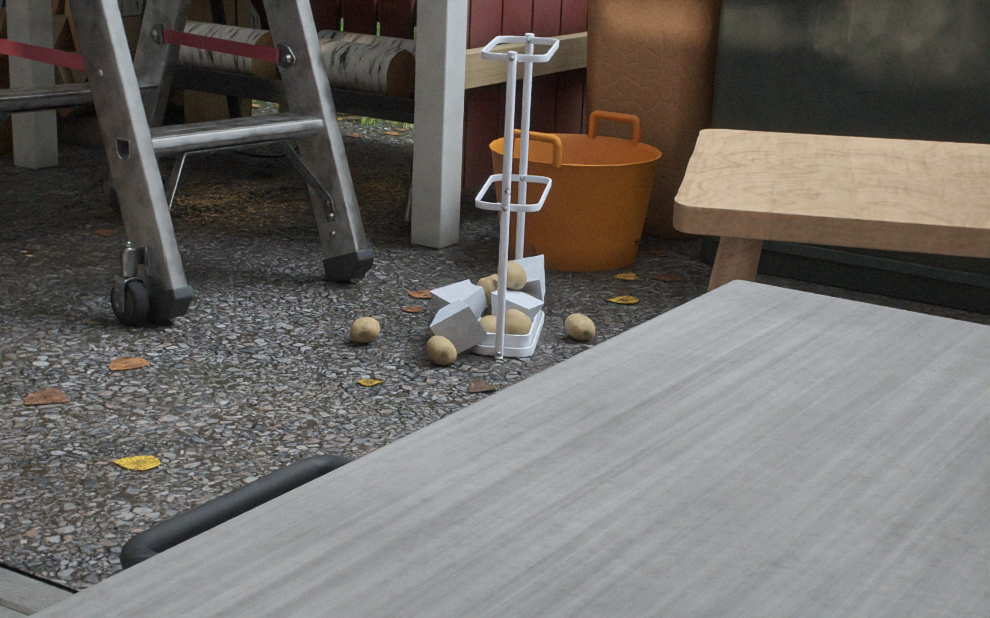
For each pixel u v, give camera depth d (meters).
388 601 0.539
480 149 3.332
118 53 2.535
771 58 2.958
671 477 0.656
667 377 0.780
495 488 0.637
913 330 0.876
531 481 0.645
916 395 0.770
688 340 0.840
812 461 0.680
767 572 0.573
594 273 3.018
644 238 3.306
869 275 2.950
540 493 0.634
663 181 3.270
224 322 2.616
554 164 2.933
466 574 0.561
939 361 0.824
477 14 3.228
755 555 0.587
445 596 0.544
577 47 3.511
